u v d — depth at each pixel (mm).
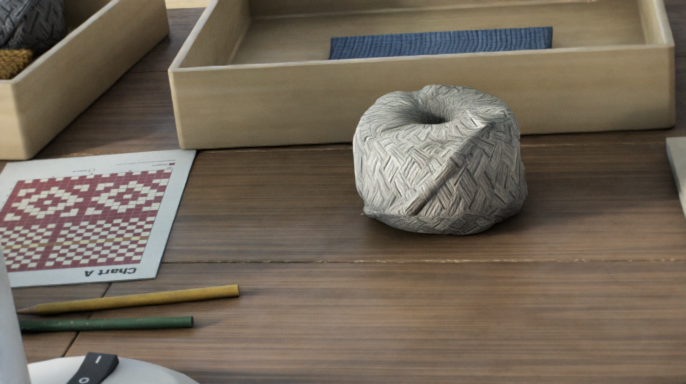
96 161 1152
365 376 836
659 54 1079
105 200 1084
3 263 699
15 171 1150
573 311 878
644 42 1256
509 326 869
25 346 903
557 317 873
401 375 833
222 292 931
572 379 812
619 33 1282
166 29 1411
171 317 904
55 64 1199
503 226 987
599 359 827
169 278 966
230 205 1058
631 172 1043
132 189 1097
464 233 972
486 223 969
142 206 1068
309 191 1066
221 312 918
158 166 1131
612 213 988
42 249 1020
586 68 1089
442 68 1101
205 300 934
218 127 1141
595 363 824
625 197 1008
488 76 1100
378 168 969
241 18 1372
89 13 1431
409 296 914
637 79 1089
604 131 1109
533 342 851
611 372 814
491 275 928
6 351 709
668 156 1056
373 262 961
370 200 991
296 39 1346
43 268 993
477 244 967
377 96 1116
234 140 1144
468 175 953
